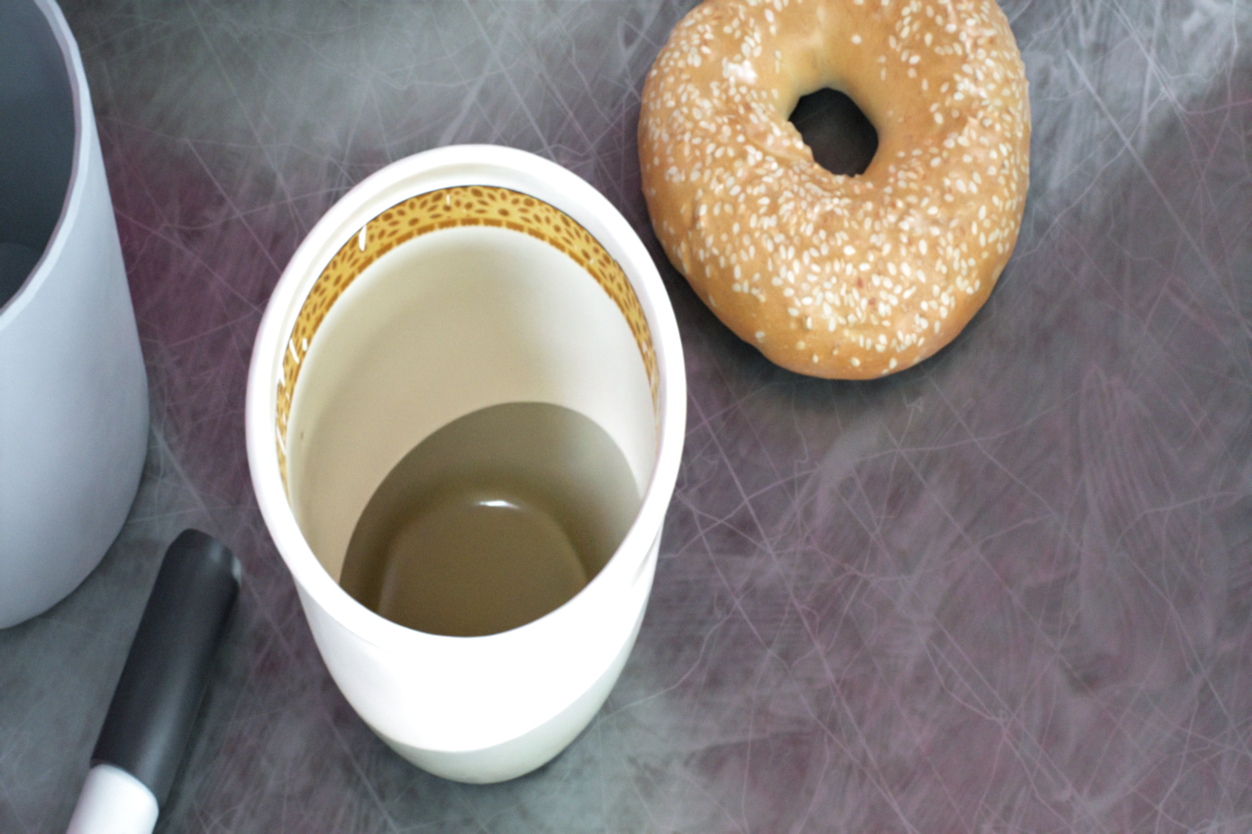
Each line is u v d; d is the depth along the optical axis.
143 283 0.762
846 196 0.739
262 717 0.727
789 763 0.722
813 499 0.742
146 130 0.775
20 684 0.730
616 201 0.767
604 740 0.724
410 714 0.659
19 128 0.722
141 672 0.709
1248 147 0.770
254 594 0.736
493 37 0.782
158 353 0.756
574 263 0.674
